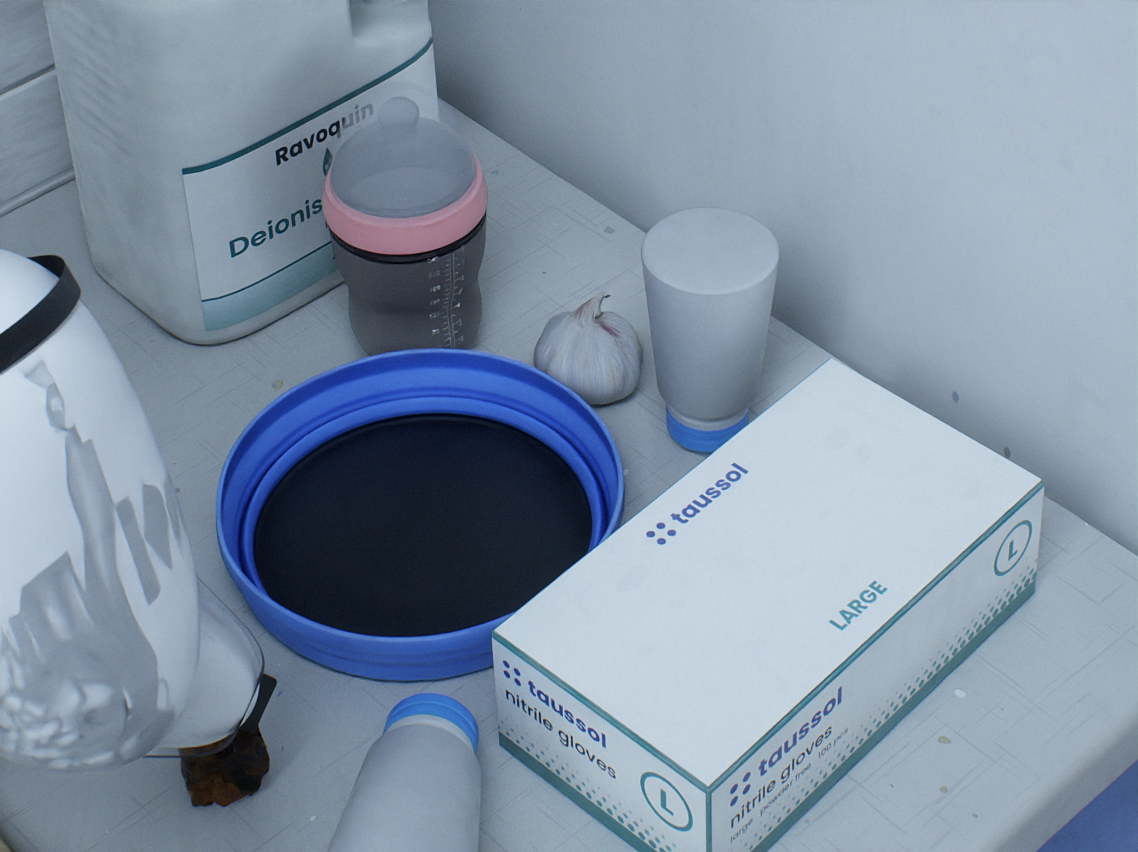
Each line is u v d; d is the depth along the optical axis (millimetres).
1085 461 1180
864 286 1250
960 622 1083
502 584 1139
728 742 985
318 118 1243
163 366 1267
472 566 1146
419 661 1084
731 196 1303
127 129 1212
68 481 727
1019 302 1167
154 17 1158
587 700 1004
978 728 1074
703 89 1282
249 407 1241
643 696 1004
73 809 1054
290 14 1201
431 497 1181
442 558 1150
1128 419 1145
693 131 1304
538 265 1320
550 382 1202
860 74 1184
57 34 1226
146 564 760
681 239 1163
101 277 1323
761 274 1142
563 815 1044
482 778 1060
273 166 1236
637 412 1231
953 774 1055
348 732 1081
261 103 1213
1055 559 1148
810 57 1206
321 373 1209
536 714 1037
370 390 1223
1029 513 1093
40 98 1358
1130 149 1072
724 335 1150
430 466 1199
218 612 897
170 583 772
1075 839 1158
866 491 1090
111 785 1063
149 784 1063
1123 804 1181
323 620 1127
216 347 1277
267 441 1195
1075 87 1081
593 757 1019
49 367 719
